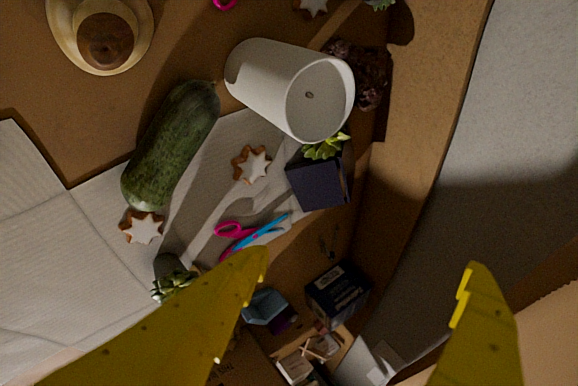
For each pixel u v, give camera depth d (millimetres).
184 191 315
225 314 64
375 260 649
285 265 567
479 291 51
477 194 376
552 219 280
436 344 591
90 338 339
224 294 64
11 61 150
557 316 85
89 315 315
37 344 285
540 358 98
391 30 357
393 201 518
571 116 231
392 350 800
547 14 217
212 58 248
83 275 279
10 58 149
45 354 302
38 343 285
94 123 210
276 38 275
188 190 318
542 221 292
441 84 332
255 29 255
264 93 210
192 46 229
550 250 294
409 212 490
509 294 183
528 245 319
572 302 80
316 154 328
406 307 654
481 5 238
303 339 1033
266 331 735
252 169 347
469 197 392
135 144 249
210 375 530
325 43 315
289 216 470
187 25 214
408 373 341
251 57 227
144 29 181
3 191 183
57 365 330
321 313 678
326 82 225
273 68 202
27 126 173
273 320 646
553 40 220
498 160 324
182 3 198
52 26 148
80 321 310
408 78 375
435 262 512
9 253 210
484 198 367
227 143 315
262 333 727
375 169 527
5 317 241
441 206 452
